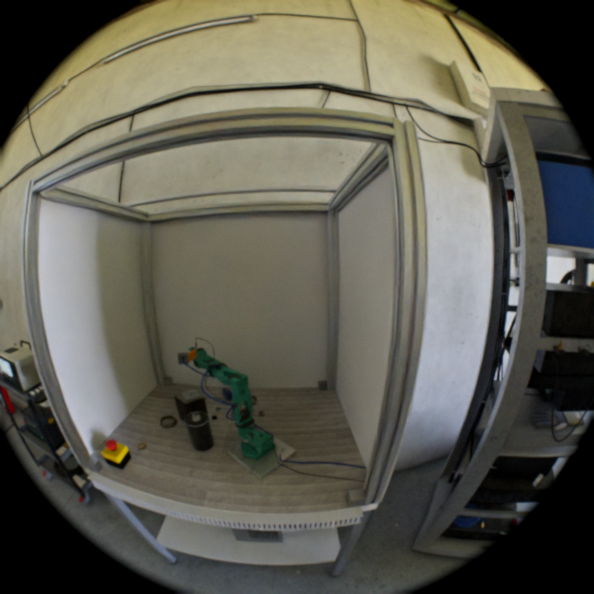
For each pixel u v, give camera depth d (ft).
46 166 2.879
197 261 3.195
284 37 2.873
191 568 1.613
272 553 1.888
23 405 3.572
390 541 2.251
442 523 1.683
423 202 1.063
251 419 2.148
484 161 2.497
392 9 2.693
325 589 1.425
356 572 1.711
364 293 2.131
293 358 3.415
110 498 1.321
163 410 2.614
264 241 3.202
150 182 3.174
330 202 2.940
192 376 3.398
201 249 3.178
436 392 3.844
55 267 1.410
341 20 2.805
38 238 1.158
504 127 1.225
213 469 1.748
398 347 1.162
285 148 3.222
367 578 1.535
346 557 1.546
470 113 3.186
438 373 3.789
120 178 3.121
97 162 0.975
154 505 1.156
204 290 3.248
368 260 1.999
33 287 1.078
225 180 3.245
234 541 2.052
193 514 1.177
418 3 2.548
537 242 1.231
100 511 2.069
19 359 2.019
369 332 1.991
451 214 3.442
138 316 2.948
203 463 1.808
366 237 2.021
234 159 3.209
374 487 1.287
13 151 2.565
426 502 2.958
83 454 1.242
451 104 3.159
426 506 2.852
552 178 1.132
